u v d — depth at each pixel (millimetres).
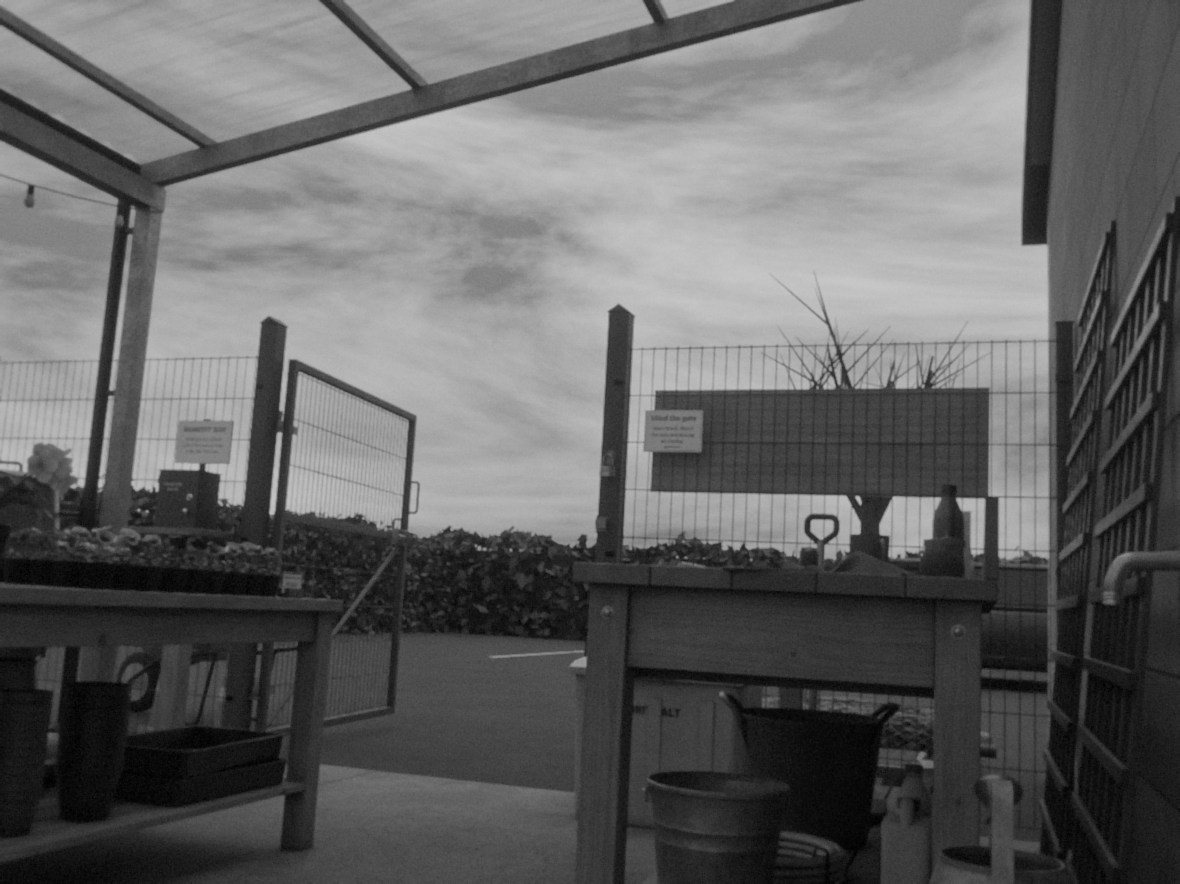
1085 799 2510
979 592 1777
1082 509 3126
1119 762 1938
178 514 5081
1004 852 1320
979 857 1490
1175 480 2017
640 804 3943
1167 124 2114
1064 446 4125
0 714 2440
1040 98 5572
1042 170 5981
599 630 1985
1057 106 5249
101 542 2648
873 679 1841
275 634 3190
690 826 1984
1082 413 3435
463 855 3354
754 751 2788
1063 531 4088
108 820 2651
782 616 1902
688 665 1939
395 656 6565
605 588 1994
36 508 2430
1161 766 2144
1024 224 6209
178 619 2802
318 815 3827
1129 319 2519
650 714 3962
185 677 5089
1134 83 2576
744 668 1909
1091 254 3598
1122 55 2797
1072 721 2810
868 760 2762
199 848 3250
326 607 3379
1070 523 3533
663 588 1973
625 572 1961
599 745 1954
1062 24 4913
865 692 1897
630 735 1999
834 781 2714
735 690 3886
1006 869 1308
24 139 4745
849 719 3011
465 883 3026
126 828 2619
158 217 5536
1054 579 5342
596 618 1990
